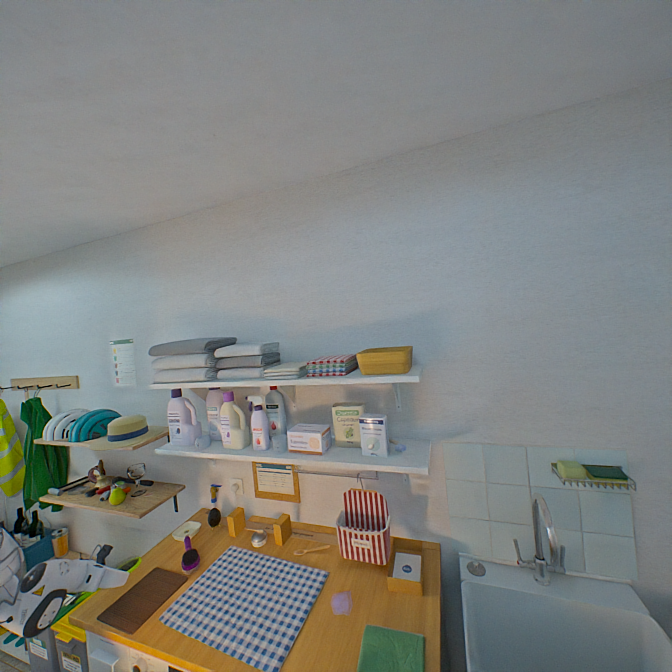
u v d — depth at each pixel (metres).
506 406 1.151
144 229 1.761
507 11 0.696
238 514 1.440
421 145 1.206
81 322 1.984
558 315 1.083
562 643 1.004
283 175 1.335
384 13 0.673
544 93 0.977
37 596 0.884
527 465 1.129
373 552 1.094
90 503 1.617
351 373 1.194
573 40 0.790
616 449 1.036
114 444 1.494
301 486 1.467
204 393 1.620
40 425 1.973
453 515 1.223
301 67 0.792
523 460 1.130
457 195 1.183
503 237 1.134
